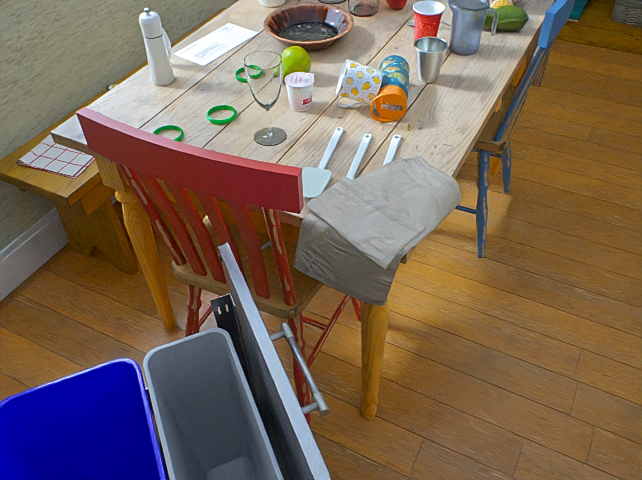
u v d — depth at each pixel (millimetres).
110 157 1169
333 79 1496
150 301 1978
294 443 910
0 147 1831
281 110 1401
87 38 1995
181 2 2347
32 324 1921
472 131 1326
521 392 1715
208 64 1560
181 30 2396
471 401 1697
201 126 1360
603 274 2025
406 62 1426
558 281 2007
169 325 1870
